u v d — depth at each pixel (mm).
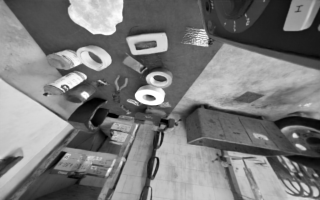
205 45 338
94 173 724
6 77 389
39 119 522
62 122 672
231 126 1569
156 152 1639
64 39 385
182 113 2304
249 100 1658
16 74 413
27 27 364
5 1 307
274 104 1657
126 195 1210
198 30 302
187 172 1508
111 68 476
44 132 573
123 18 305
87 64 421
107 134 1524
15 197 527
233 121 1663
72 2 274
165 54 384
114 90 619
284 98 1517
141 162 1495
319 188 2534
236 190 1387
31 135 511
